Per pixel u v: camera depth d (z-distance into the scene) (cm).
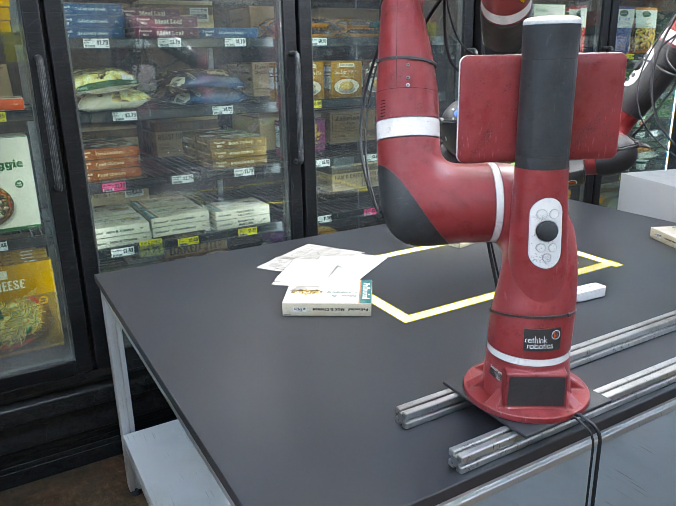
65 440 213.2
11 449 200.3
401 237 105.1
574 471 174.7
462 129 97.3
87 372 205.0
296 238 228.3
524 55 92.2
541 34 89.0
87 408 209.7
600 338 129.6
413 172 101.3
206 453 100.8
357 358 129.9
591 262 185.8
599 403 104.6
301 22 209.1
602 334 138.5
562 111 91.6
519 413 100.4
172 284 174.9
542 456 100.3
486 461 95.4
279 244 210.2
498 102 96.0
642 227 221.3
